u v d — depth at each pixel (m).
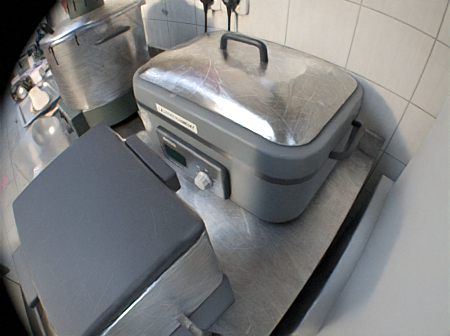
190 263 0.144
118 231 0.122
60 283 0.098
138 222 0.127
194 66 0.353
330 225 0.445
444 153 0.220
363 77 0.447
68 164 0.147
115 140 0.162
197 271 0.161
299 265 0.399
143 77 0.375
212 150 0.358
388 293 0.182
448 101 0.279
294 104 0.306
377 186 0.530
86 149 0.156
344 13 0.369
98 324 0.092
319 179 0.392
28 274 0.098
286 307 0.358
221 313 0.329
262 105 0.303
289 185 0.329
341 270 0.416
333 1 0.361
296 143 0.292
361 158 0.546
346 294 0.330
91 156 0.153
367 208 0.495
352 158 0.544
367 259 0.344
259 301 0.362
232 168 0.358
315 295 0.460
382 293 0.196
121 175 0.144
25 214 0.119
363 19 0.356
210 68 0.347
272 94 0.312
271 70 0.343
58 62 0.352
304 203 0.398
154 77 0.365
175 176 0.155
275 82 0.324
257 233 0.429
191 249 0.135
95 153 0.154
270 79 0.327
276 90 0.316
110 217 0.127
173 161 0.452
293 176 0.314
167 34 0.684
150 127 0.449
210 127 0.324
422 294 0.123
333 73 0.367
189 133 0.364
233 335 0.327
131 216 0.129
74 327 0.086
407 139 0.475
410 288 0.146
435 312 0.096
